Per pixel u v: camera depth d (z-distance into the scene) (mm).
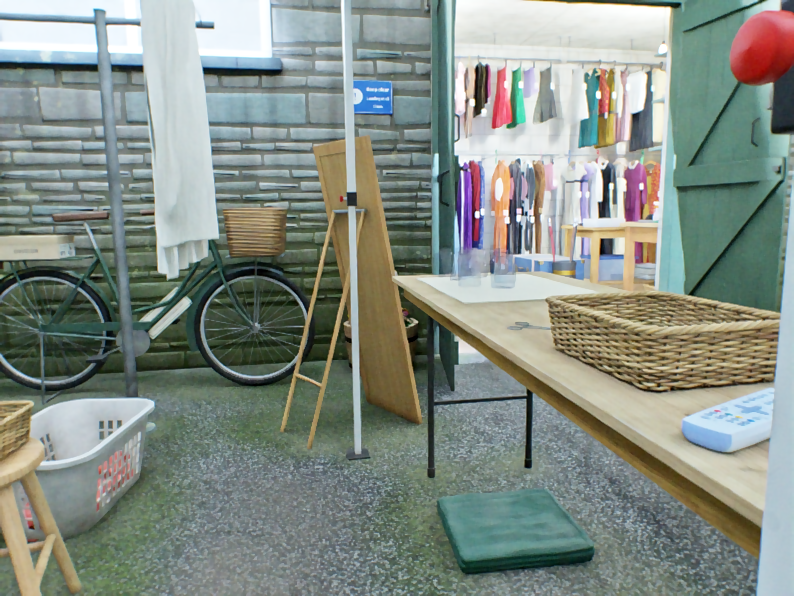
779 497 247
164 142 1482
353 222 2139
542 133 7924
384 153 3641
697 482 513
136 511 1869
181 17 1854
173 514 1847
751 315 817
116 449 1870
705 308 902
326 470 2149
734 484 481
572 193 7598
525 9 6316
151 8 1436
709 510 555
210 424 2641
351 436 2475
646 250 7928
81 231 3381
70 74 3253
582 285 1782
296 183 3570
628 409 665
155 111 1448
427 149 3686
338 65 3507
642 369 724
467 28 6940
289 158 3536
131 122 3351
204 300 3117
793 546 241
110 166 2377
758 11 3292
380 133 3612
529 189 7295
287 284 3153
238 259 3567
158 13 1478
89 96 3288
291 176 3558
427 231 3763
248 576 1524
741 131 3444
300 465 2195
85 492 1713
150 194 3424
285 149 3523
